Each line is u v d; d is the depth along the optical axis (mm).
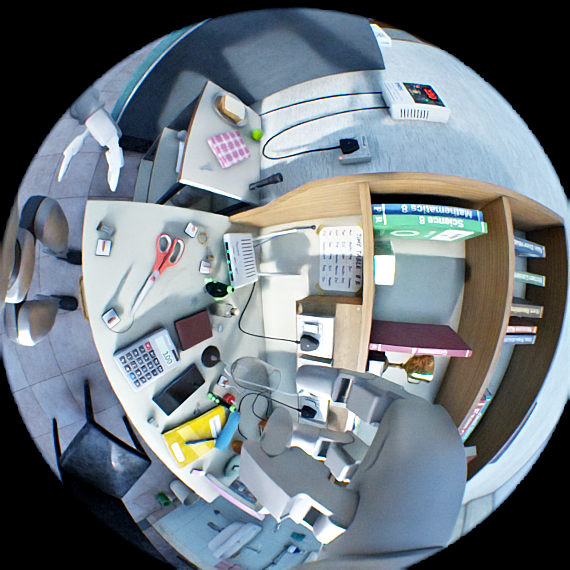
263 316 693
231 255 485
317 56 181
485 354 205
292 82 343
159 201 429
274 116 504
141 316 289
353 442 101
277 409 101
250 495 670
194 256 404
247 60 190
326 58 187
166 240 328
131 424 634
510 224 121
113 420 528
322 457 104
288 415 96
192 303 410
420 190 233
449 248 347
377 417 83
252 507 277
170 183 531
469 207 226
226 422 508
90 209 152
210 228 437
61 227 139
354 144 367
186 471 317
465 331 315
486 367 190
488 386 299
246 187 537
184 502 595
